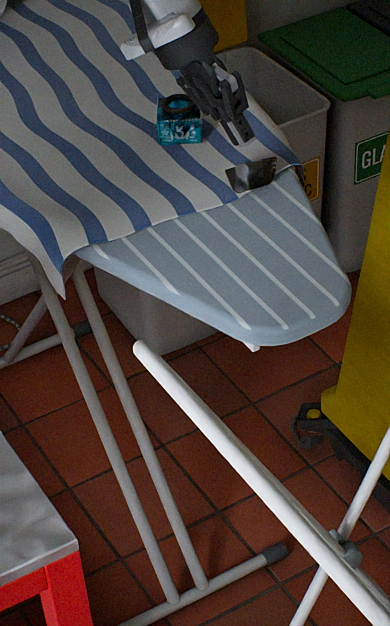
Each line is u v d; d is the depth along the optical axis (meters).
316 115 2.593
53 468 2.535
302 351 2.741
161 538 2.390
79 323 2.803
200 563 2.267
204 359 2.740
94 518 2.432
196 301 1.496
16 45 1.966
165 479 2.253
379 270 2.177
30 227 1.625
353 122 2.654
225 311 1.477
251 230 1.586
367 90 2.612
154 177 1.680
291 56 2.724
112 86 1.856
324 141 2.653
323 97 2.626
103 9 2.035
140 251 1.568
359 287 2.245
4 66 1.920
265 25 2.896
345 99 2.595
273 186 1.652
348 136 2.676
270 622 2.232
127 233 1.593
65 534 1.266
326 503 2.426
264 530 2.387
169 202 1.637
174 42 1.538
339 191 2.778
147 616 2.226
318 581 1.658
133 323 2.761
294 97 2.713
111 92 1.843
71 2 2.060
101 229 1.601
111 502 2.459
